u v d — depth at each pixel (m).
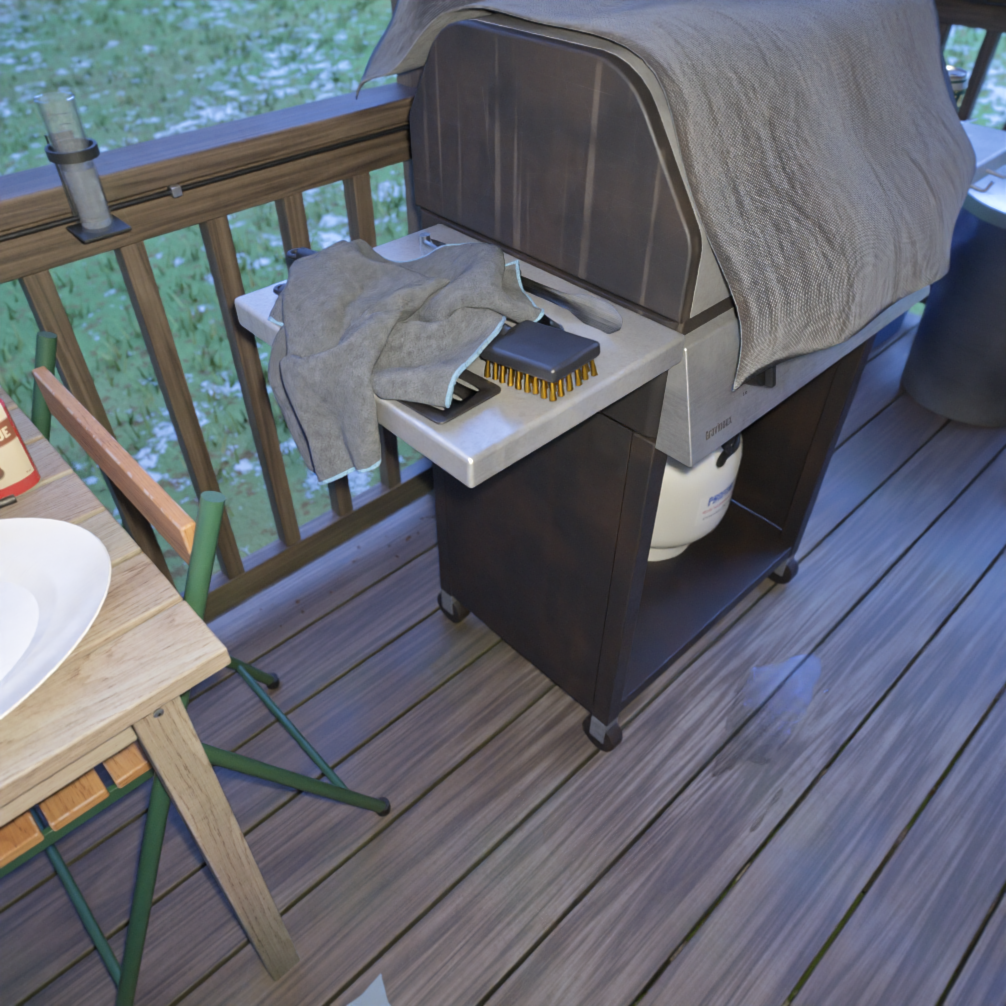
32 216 0.971
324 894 1.239
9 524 0.778
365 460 0.759
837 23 0.903
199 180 1.116
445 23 0.958
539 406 0.733
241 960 1.169
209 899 1.233
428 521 1.869
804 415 1.508
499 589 1.414
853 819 1.330
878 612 1.665
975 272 1.945
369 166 1.297
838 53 0.898
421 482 1.802
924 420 2.171
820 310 0.848
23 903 1.228
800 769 1.398
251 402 1.371
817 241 0.826
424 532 1.842
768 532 1.671
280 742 1.436
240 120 1.169
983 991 1.140
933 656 1.581
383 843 1.299
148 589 0.751
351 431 0.753
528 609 1.370
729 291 0.881
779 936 1.194
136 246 1.103
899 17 0.979
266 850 1.290
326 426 0.781
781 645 1.600
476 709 1.488
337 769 1.397
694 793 1.364
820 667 1.560
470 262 0.849
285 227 1.262
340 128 1.200
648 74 0.763
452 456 0.691
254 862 0.945
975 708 1.491
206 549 0.742
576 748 1.428
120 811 1.339
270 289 0.903
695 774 1.401
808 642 1.606
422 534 1.837
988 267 1.913
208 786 0.811
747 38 0.820
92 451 0.887
